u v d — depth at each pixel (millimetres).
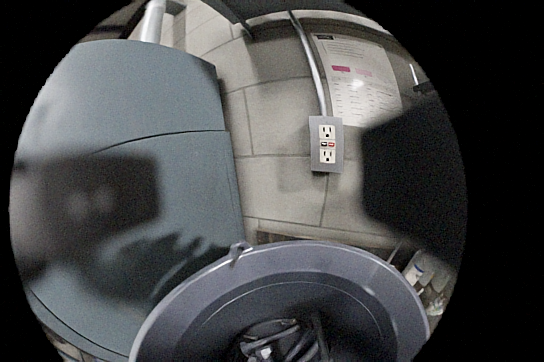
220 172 324
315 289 163
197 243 279
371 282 92
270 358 118
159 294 189
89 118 62
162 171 188
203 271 142
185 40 194
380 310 63
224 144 322
